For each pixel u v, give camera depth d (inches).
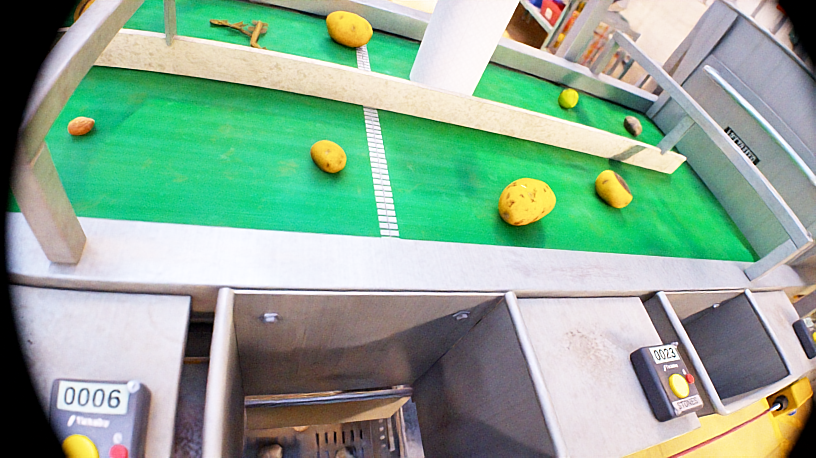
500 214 19.63
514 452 13.20
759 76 30.68
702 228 29.66
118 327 9.26
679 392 13.66
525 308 15.04
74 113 14.45
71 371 8.10
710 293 20.43
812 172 26.18
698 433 57.24
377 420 34.41
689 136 37.53
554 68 35.82
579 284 16.42
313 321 13.17
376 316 13.81
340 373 18.62
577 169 27.30
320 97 21.39
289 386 19.00
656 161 31.73
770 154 29.77
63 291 9.13
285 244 12.33
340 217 16.43
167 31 15.96
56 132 13.52
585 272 17.09
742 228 32.08
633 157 30.72
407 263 13.68
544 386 12.25
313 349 15.34
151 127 15.63
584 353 14.68
